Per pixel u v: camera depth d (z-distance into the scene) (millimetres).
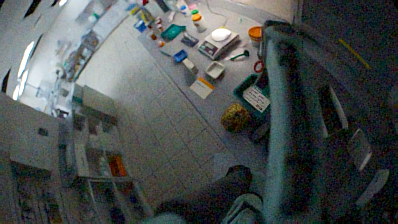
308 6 353
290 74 93
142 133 1937
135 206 1512
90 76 3757
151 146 1805
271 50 128
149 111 2001
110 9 3541
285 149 78
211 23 790
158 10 2155
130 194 1596
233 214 282
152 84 2152
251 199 354
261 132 459
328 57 360
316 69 459
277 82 107
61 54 3578
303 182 64
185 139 1636
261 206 336
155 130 1853
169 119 1811
